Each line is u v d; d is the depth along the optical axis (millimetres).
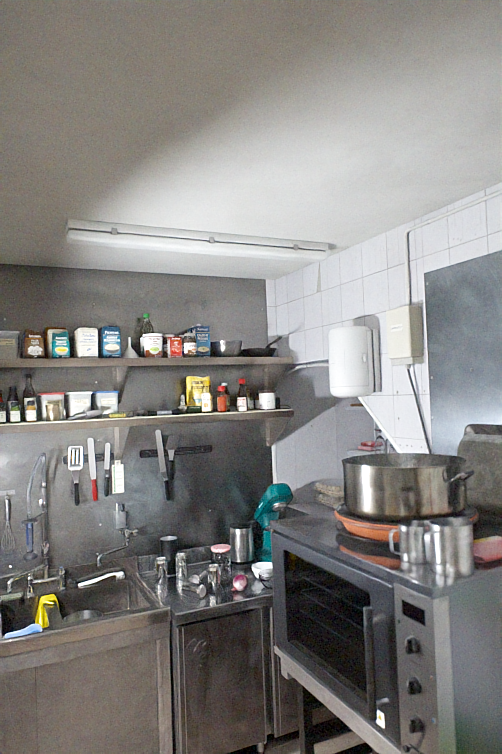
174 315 3457
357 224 2578
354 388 2691
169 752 2654
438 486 1769
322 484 3563
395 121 1598
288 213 2382
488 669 1469
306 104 1485
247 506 3606
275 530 2212
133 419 3021
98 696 2551
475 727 1442
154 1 1078
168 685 2667
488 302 2169
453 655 1422
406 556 1613
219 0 1081
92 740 2532
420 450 2529
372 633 1548
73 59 1251
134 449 3315
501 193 2089
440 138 1718
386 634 1569
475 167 1956
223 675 2717
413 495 1760
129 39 1189
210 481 3507
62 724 2482
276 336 3753
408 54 1279
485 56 1298
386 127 1632
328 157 1827
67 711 2493
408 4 1113
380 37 1214
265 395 3396
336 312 3113
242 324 3649
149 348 3124
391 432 2709
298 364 3680
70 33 1162
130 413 3221
